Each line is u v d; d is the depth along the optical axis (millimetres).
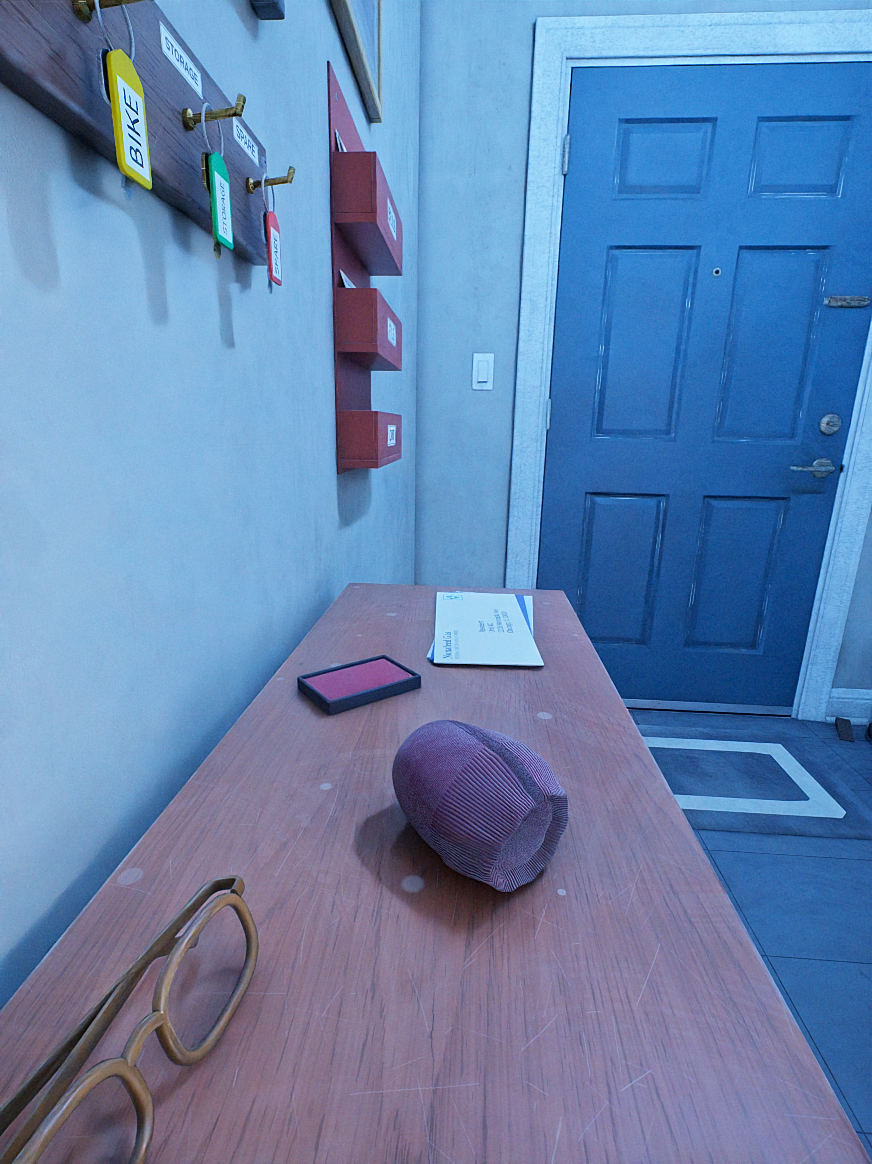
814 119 1673
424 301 1867
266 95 528
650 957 251
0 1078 200
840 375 1838
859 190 1705
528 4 1644
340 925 264
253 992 232
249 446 519
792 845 1484
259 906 273
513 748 304
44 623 276
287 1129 187
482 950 253
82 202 291
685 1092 200
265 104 526
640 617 2094
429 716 456
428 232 1814
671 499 1975
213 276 437
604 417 1923
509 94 1703
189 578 417
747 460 1925
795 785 1732
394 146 1280
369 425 833
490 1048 213
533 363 1880
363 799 353
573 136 1719
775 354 1837
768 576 2032
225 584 479
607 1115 193
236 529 497
